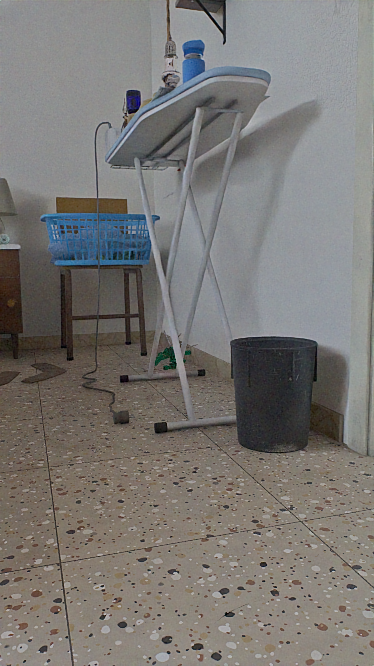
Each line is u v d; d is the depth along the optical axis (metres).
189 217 2.383
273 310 1.621
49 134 2.782
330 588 0.709
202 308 2.273
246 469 1.129
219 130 1.614
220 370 2.063
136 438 1.345
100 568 0.765
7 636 0.626
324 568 0.756
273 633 0.624
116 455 1.225
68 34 2.752
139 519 0.912
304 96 1.384
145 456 1.216
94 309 2.958
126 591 0.709
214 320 2.135
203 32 2.087
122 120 2.884
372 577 0.733
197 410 1.600
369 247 1.139
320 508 0.943
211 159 2.074
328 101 1.279
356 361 1.204
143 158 1.930
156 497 0.998
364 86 1.126
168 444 1.296
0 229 2.599
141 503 0.974
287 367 1.184
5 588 0.720
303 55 1.379
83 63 2.790
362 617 0.650
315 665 0.573
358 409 1.206
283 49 1.479
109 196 2.911
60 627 0.640
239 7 1.748
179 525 0.889
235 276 1.899
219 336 2.089
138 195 2.957
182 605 0.678
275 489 1.026
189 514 0.928
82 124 2.825
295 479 1.073
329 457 1.193
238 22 1.762
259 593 0.701
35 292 2.854
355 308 1.197
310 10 1.335
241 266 1.842
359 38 1.134
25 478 1.098
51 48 2.736
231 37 1.824
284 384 1.191
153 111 1.422
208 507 0.953
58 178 2.821
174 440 1.325
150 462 1.178
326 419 1.339
